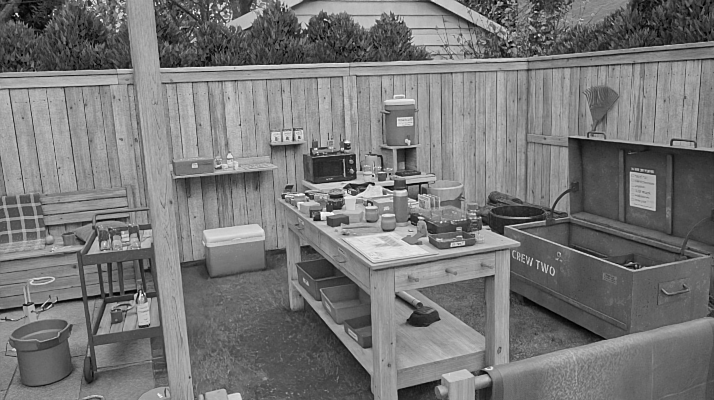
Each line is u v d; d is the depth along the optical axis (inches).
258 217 227.86
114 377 136.56
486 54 364.27
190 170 202.10
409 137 225.61
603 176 171.71
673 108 192.84
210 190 219.54
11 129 193.02
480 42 359.93
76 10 235.50
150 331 137.05
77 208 201.80
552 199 254.42
